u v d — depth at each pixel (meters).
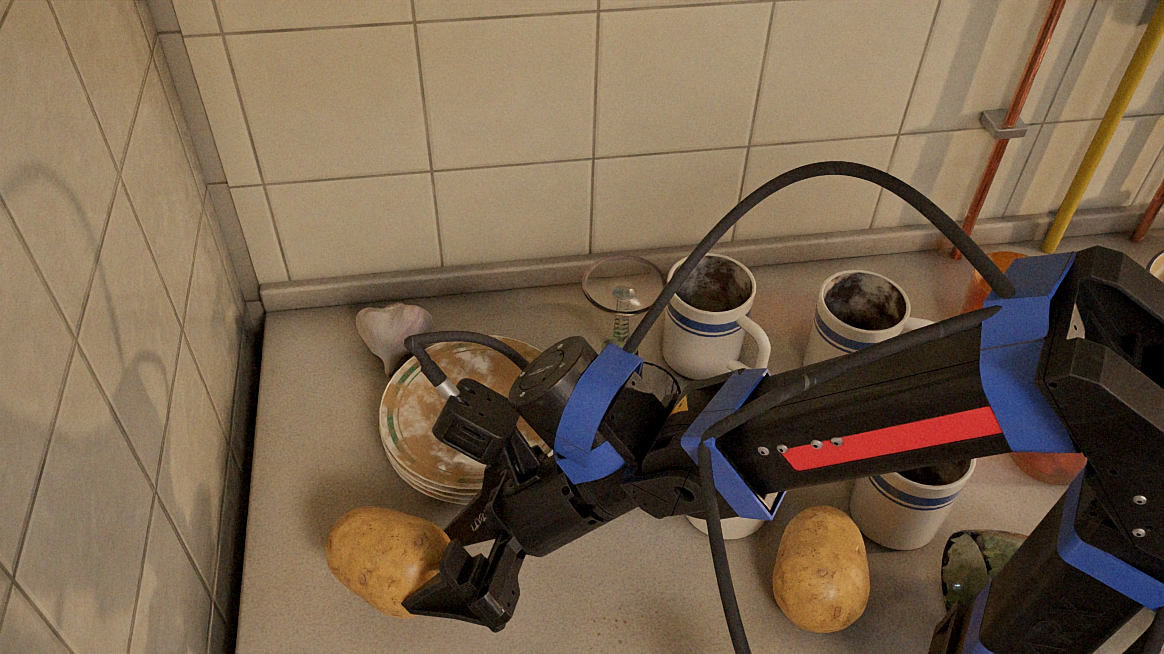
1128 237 1.085
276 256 0.946
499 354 0.900
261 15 0.768
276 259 0.949
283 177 0.881
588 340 0.965
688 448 0.535
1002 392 0.423
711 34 0.841
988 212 1.051
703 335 0.881
